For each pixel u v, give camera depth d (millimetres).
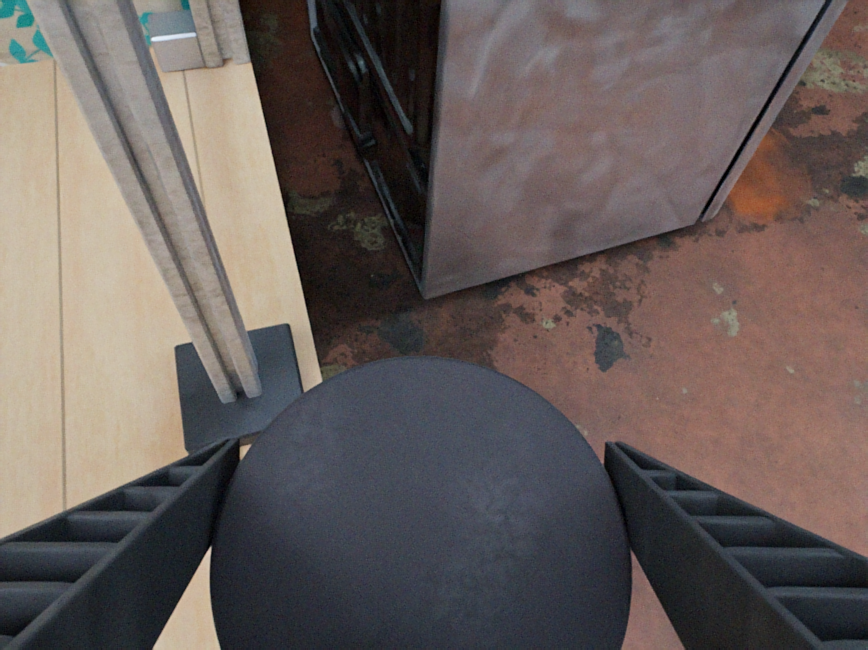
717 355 1273
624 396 1222
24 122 453
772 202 1467
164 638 305
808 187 1493
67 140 447
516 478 151
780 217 1447
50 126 453
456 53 816
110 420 354
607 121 1016
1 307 384
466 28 792
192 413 345
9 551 106
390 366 163
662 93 1008
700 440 1187
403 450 153
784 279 1367
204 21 457
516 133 968
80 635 93
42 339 375
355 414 157
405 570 142
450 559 143
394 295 1304
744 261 1385
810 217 1451
